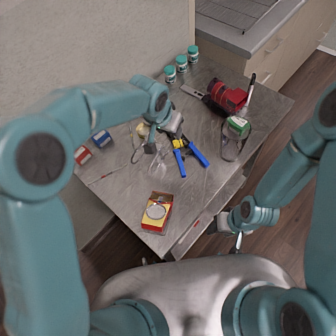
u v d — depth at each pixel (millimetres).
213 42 1091
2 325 1462
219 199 1452
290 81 2050
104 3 702
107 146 911
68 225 298
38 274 268
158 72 1071
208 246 1529
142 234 747
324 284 318
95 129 346
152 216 702
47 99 299
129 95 382
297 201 1591
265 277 527
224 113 917
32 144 242
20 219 248
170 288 542
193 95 964
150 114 472
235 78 990
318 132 369
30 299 269
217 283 535
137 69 961
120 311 456
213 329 496
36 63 657
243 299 470
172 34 995
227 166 817
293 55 1603
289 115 1898
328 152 352
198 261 571
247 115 901
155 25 897
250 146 841
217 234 1556
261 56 1161
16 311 290
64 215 292
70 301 307
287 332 350
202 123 908
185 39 1077
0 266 285
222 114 916
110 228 1641
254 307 423
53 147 262
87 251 1581
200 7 1167
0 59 589
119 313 450
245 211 550
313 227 357
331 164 344
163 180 821
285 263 1435
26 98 692
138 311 481
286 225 1531
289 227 1524
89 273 1538
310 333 313
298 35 1422
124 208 792
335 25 2287
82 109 306
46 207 270
